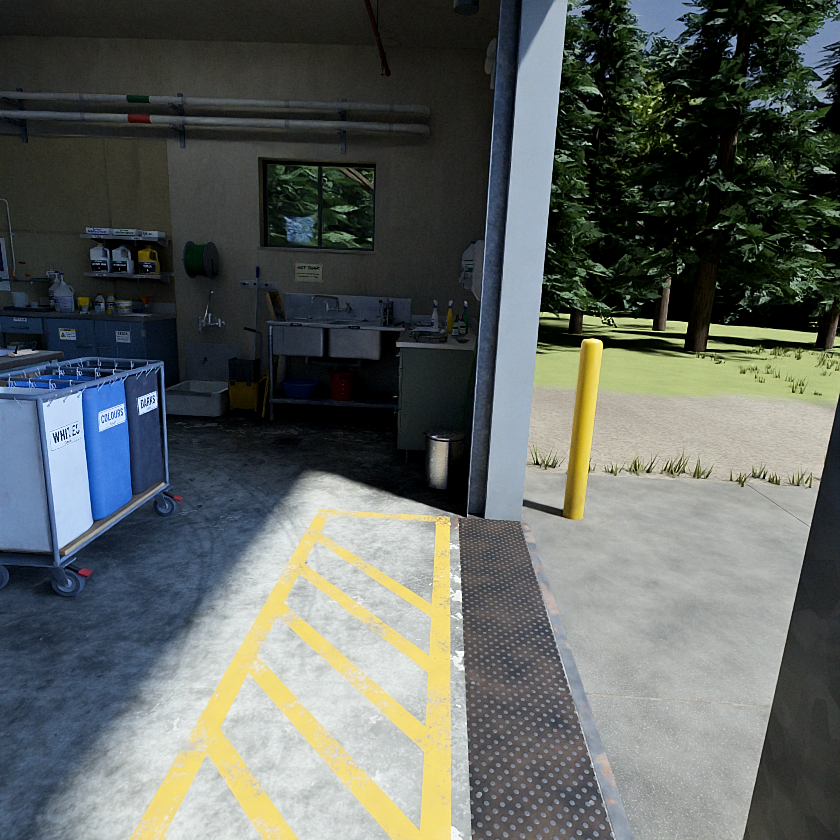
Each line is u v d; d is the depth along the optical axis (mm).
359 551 2754
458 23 4479
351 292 5467
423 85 5026
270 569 2549
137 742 1587
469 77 4994
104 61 5104
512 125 2735
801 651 261
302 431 4835
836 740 236
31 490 2137
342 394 5114
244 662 1931
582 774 1545
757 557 2878
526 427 3066
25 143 5291
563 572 2640
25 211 5433
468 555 2759
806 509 3561
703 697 1863
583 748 1632
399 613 2256
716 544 3006
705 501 3622
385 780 1501
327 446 4438
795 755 262
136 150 5259
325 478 3731
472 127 5085
